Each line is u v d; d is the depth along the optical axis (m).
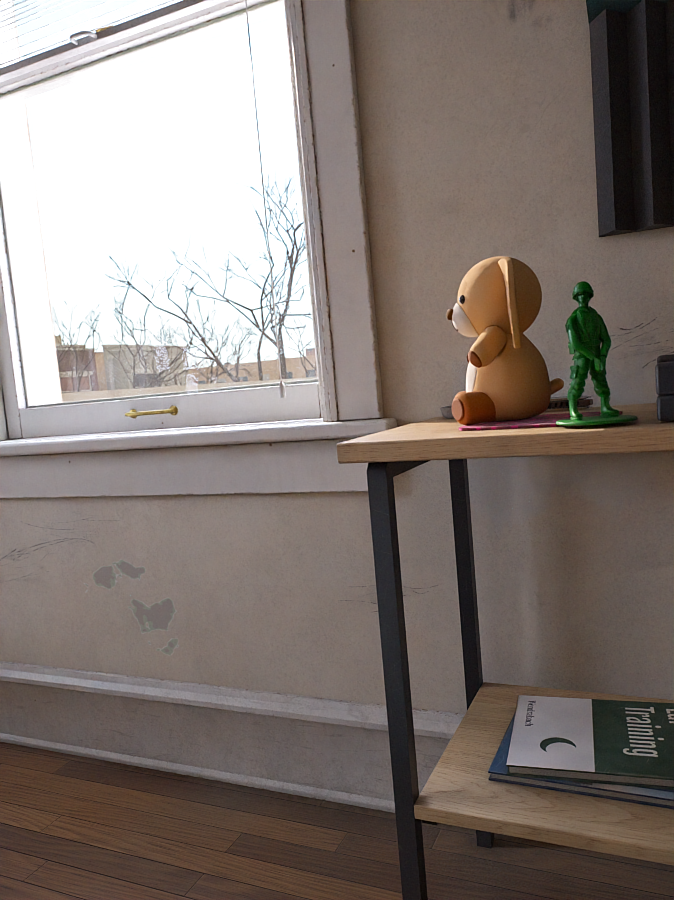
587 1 1.017
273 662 1.418
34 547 1.653
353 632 1.336
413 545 1.266
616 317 1.087
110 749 1.612
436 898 1.098
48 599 1.654
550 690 1.143
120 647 1.580
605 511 1.127
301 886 1.150
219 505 1.427
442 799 0.875
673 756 0.877
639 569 1.116
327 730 1.371
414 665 1.293
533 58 1.092
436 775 0.929
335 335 1.259
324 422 1.288
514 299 0.817
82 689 1.619
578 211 1.091
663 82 1.006
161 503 1.486
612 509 1.122
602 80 1.025
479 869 1.153
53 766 1.607
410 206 1.197
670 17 0.993
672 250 1.045
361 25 1.195
